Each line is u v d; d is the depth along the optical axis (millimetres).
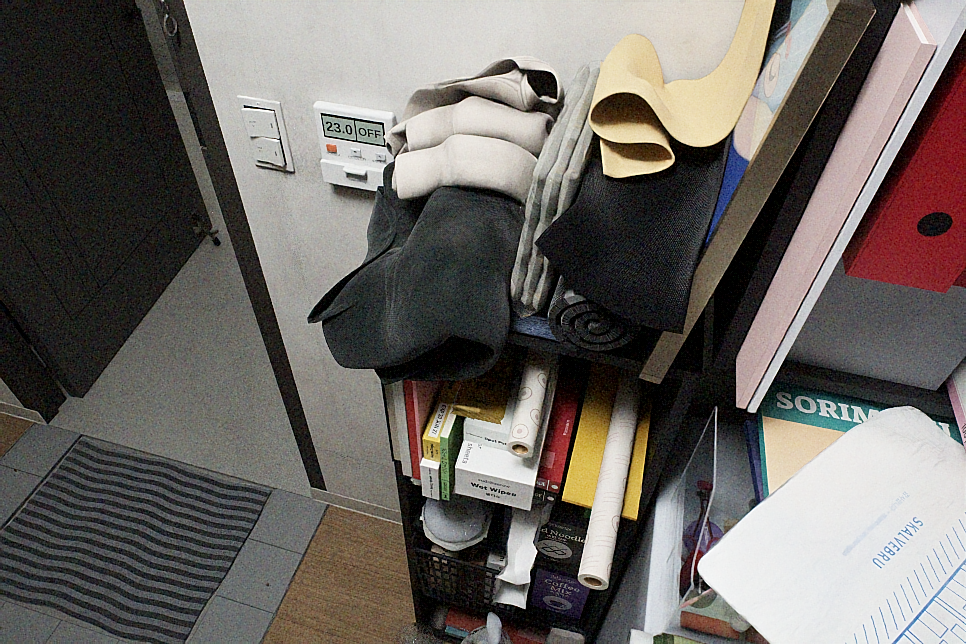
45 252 1904
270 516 1862
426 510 1159
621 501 823
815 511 602
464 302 664
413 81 878
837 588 545
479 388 850
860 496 610
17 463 1971
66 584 1721
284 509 1878
